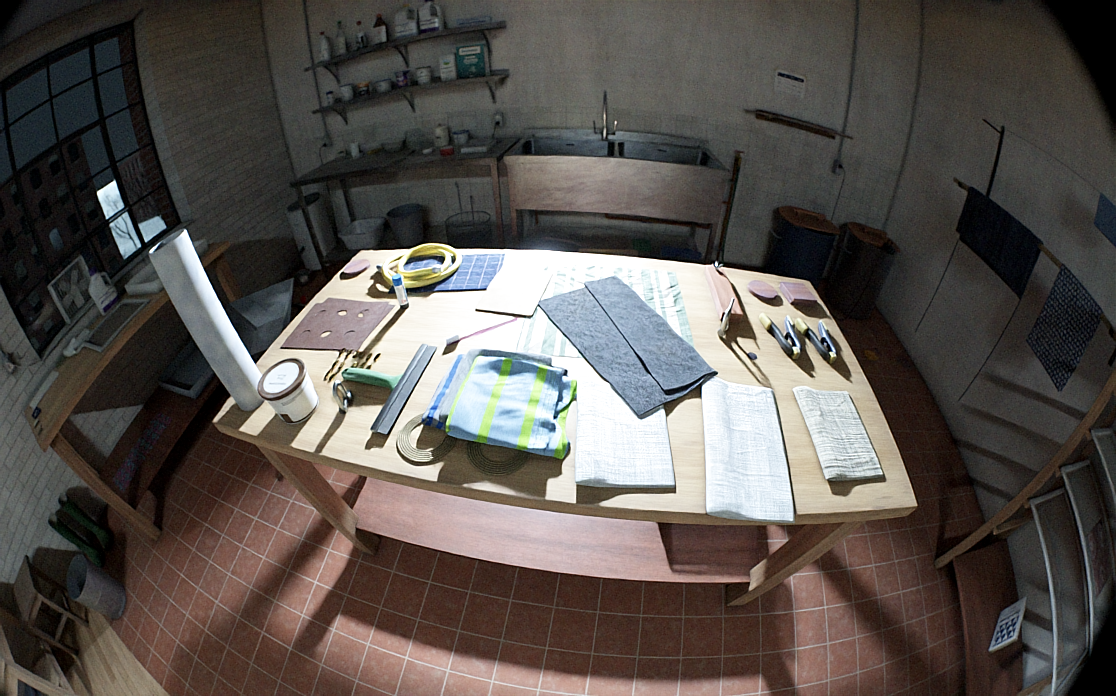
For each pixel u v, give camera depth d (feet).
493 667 3.288
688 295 3.158
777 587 3.599
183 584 3.506
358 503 4.064
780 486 1.782
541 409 2.250
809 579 3.569
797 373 2.415
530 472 2.007
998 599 1.788
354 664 3.198
